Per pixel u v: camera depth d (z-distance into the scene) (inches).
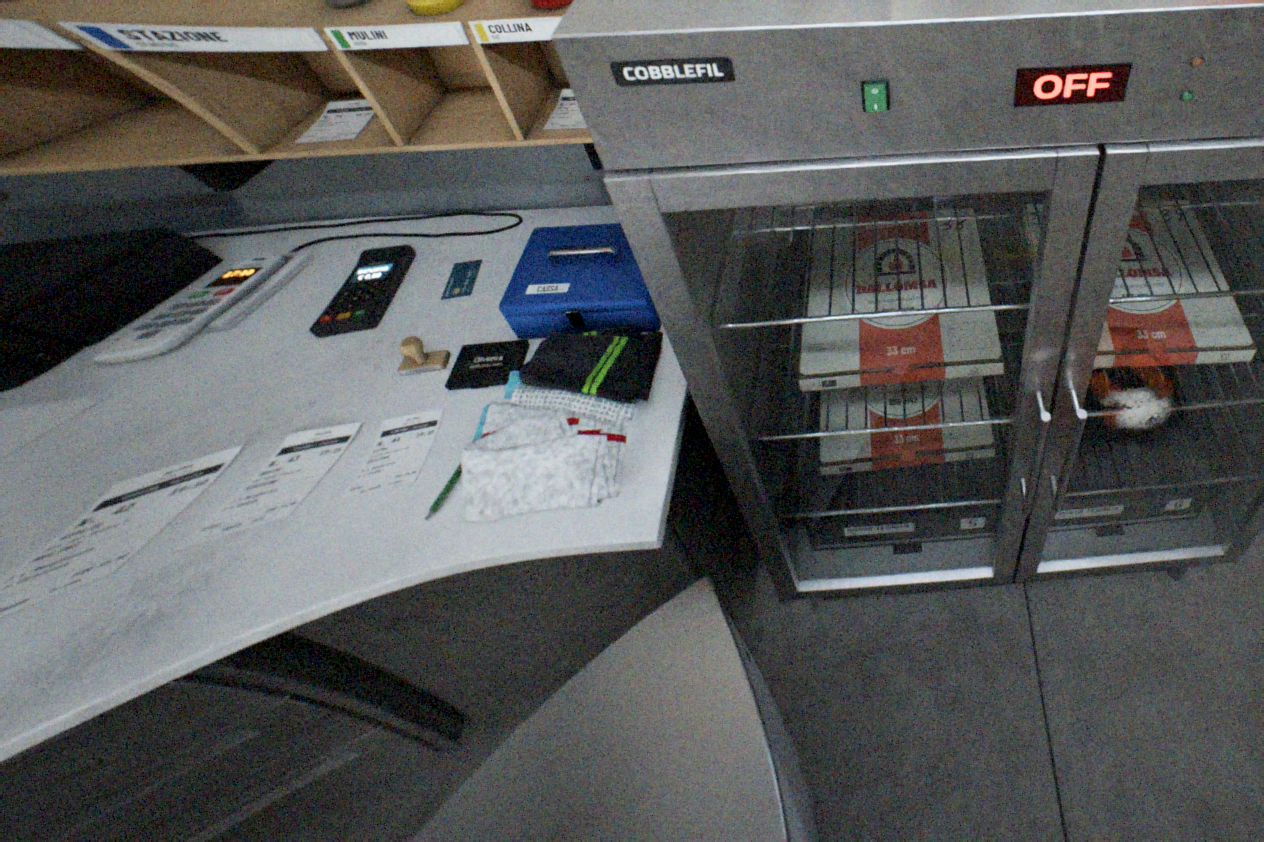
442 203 56.10
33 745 37.15
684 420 43.74
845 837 54.98
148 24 38.73
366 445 41.90
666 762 26.70
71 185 52.51
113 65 46.09
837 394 54.13
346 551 38.09
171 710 40.83
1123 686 60.31
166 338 47.20
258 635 36.96
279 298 50.28
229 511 40.41
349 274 51.59
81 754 40.73
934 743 57.74
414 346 43.89
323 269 52.04
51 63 44.89
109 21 38.80
